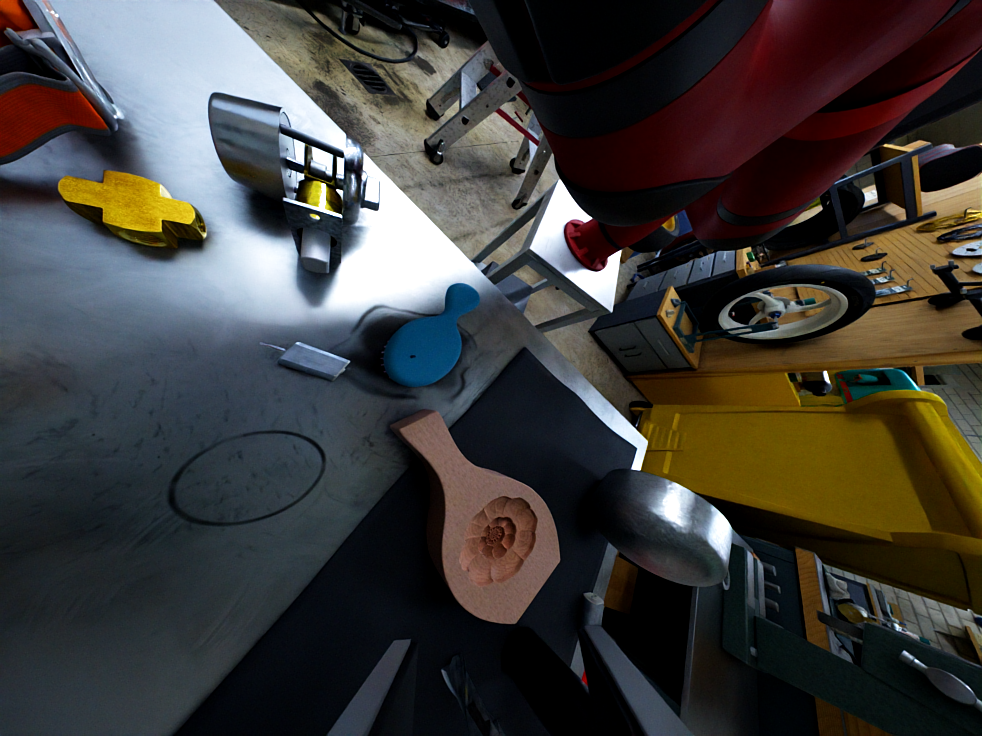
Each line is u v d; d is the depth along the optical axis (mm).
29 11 89
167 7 154
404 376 161
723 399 1822
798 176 246
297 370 154
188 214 127
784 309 1329
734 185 295
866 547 874
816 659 539
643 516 209
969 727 417
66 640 95
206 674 112
